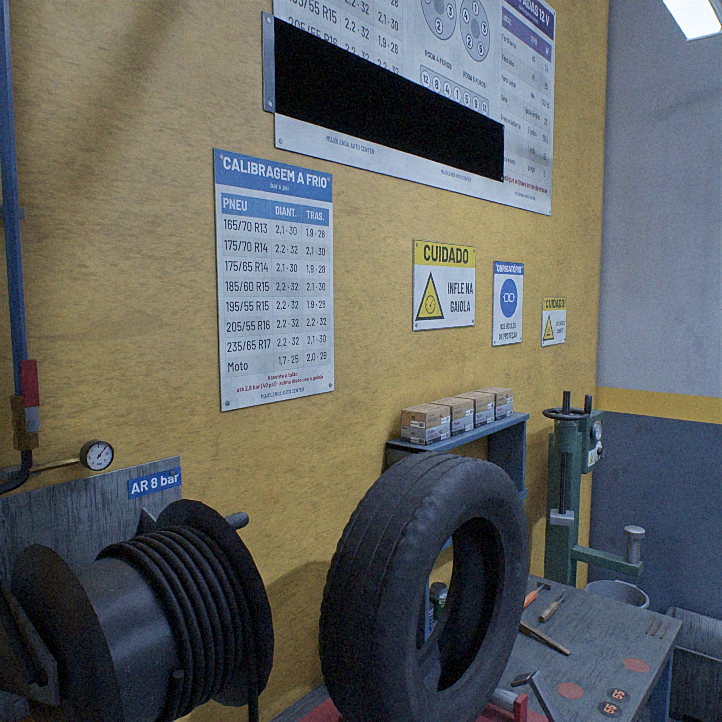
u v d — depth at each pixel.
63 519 0.973
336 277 1.452
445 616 1.403
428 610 1.622
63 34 0.923
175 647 0.789
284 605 1.390
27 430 0.855
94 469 0.961
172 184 1.091
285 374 1.337
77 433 0.986
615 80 2.810
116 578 0.802
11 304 0.850
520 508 1.335
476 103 1.900
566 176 2.524
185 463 1.154
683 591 2.814
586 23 2.594
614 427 2.958
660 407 2.813
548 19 2.278
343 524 1.536
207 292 1.167
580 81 2.580
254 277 1.249
